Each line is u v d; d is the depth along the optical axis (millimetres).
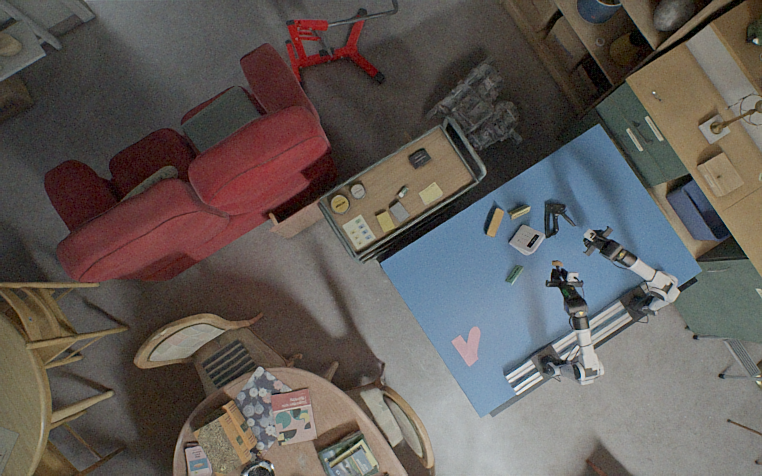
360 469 1924
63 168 2256
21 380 2093
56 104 2934
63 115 2928
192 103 2934
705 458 2776
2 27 2703
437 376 2812
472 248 1996
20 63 2612
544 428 2789
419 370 2814
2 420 2081
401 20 2973
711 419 2793
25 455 2070
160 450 2781
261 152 1895
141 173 2452
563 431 2788
